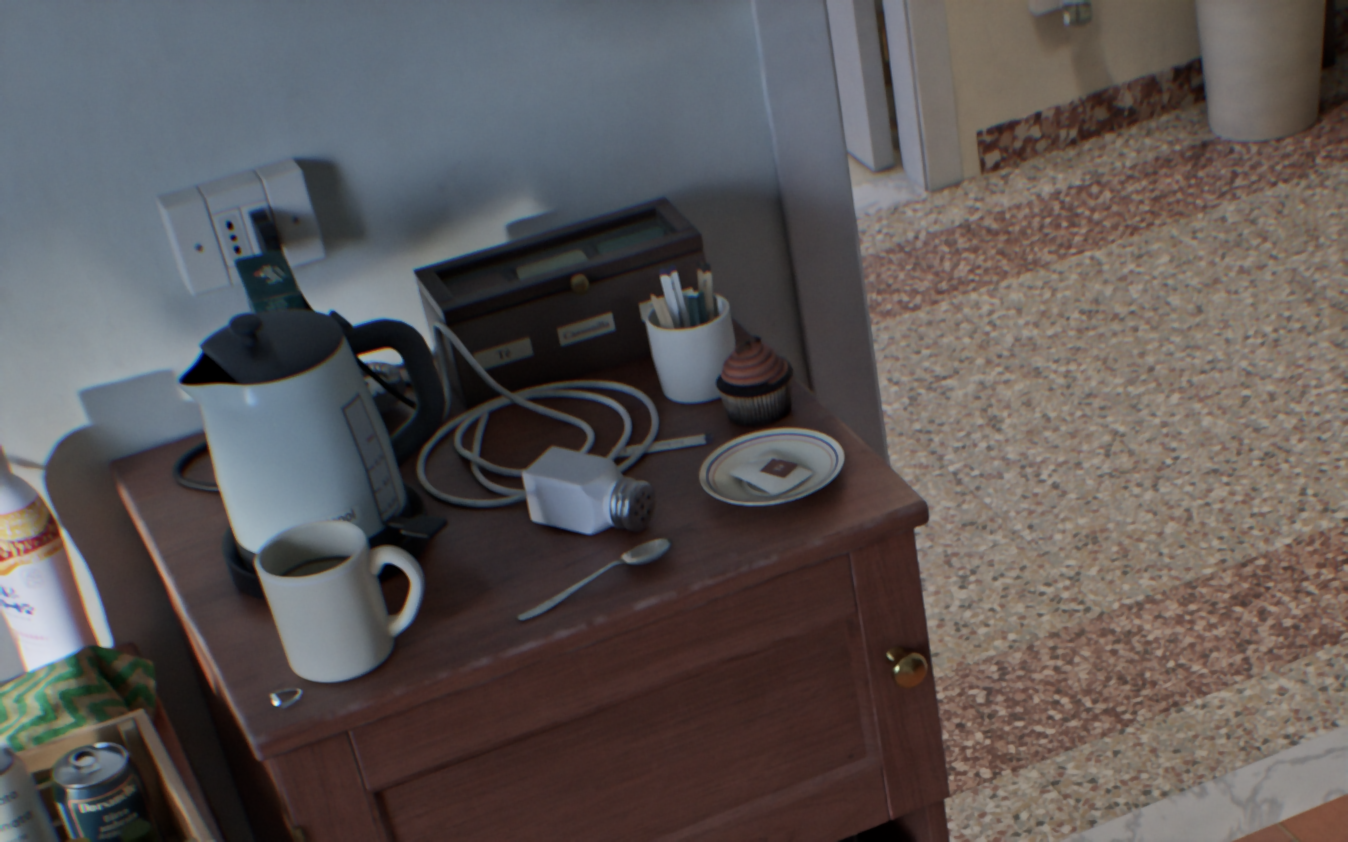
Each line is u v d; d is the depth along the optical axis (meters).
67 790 1.911
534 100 2.224
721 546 1.966
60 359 2.166
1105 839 3.105
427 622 1.933
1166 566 3.573
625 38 2.231
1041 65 4.639
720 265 2.380
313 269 2.217
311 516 1.943
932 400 4.046
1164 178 4.577
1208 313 4.151
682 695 1.996
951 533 3.720
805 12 2.278
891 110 4.987
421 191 2.223
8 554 2.128
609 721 1.979
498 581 1.967
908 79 4.554
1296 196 4.445
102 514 2.250
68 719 2.116
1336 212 4.374
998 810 3.179
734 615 1.969
